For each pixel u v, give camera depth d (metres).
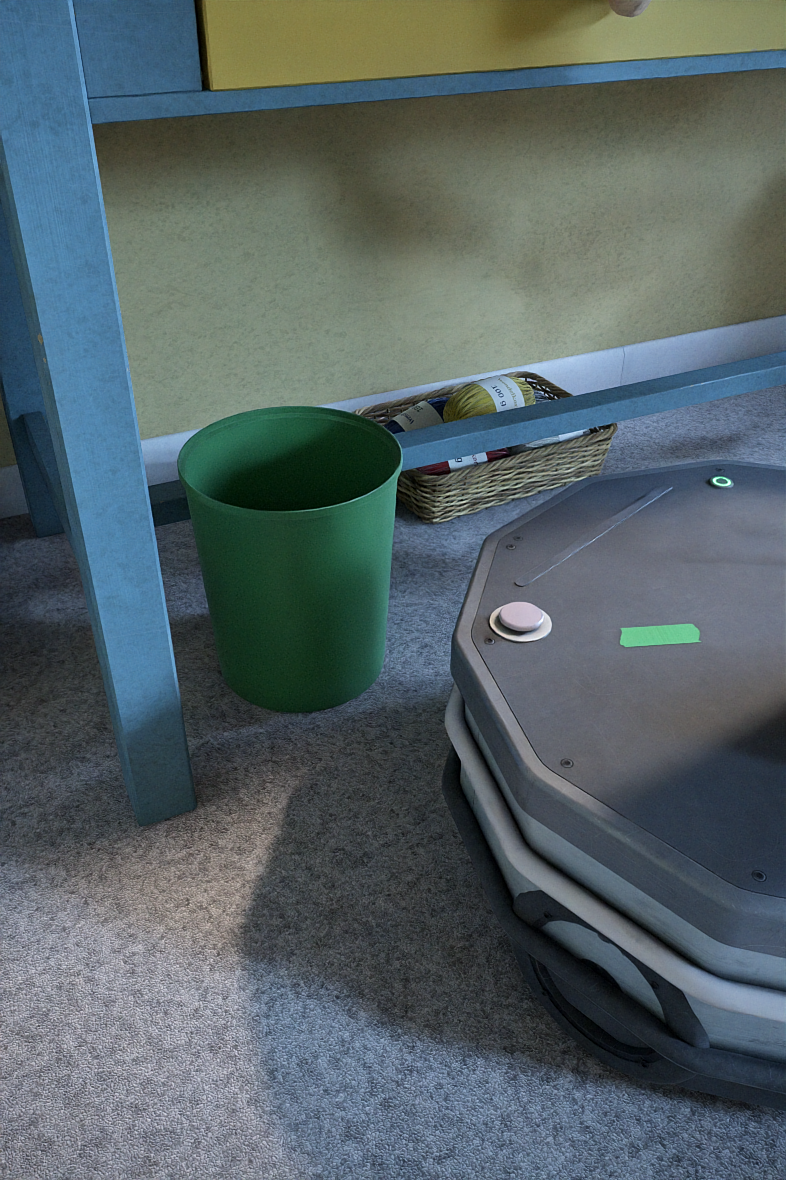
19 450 1.261
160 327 1.346
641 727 0.679
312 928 0.849
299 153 1.303
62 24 0.570
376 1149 0.703
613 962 0.685
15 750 1.018
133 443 0.726
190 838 0.927
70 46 0.578
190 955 0.827
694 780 0.640
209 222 1.300
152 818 0.935
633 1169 0.693
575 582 0.817
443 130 1.371
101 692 1.090
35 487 1.297
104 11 0.581
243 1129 0.713
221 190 1.285
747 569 0.834
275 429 1.081
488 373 1.617
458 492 1.347
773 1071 0.644
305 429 1.084
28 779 0.986
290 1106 0.727
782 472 0.969
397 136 1.348
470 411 1.370
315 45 0.639
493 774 0.753
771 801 0.626
